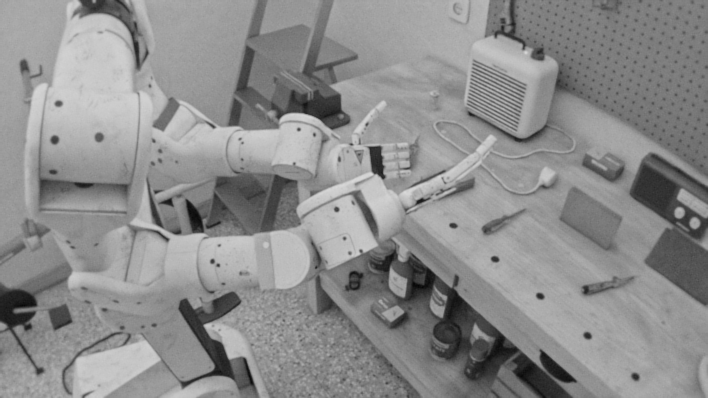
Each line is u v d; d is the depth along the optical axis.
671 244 1.029
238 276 0.695
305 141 0.874
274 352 1.860
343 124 1.362
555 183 1.194
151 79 0.930
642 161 1.093
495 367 1.533
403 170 1.150
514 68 1.212
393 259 1.822
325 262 0.692
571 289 0.945
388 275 1.823
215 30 1.923
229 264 0.694
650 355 0.820
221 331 1.470
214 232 2.333
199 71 1.984
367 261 1.873
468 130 1.350
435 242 1.060
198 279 0.698
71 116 0.473
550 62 1.210
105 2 0.625
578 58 1.238
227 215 2.421
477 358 1.428
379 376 1.789
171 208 2.270
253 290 2.082
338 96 1.358
